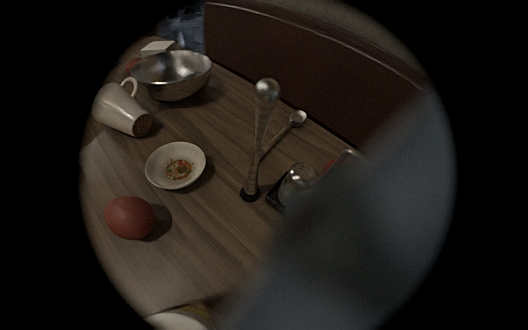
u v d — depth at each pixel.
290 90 0.790
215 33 0.860
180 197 0.268
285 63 0.721
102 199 0.238
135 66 0.350
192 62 0.441
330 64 0.604
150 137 0.326
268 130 0.398
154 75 0.414
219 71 0.530
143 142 0.316
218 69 0.538
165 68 0.431
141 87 0.327
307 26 0.574
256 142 0.184
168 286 0.195
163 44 0.542
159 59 0.407
